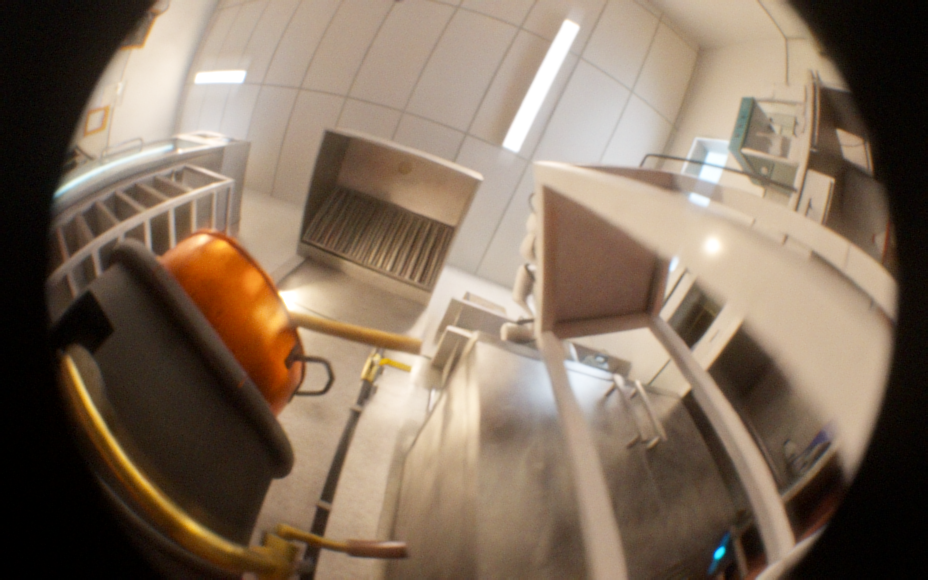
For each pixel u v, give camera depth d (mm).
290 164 2264
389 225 2002
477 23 1680
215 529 126
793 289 52
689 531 293
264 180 2315
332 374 543
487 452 405
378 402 1150
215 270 340
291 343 477
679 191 494
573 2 1477
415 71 1918
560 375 530
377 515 702
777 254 61
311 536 142
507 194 2462
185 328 209
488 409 491
